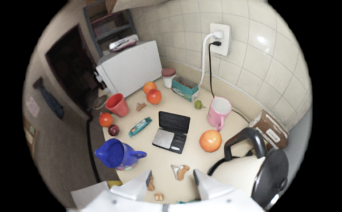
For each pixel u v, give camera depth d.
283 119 0.133
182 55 0.465
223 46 0.225
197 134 0.324
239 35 0.165
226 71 0.311
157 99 0.411
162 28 0.416
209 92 0.455
